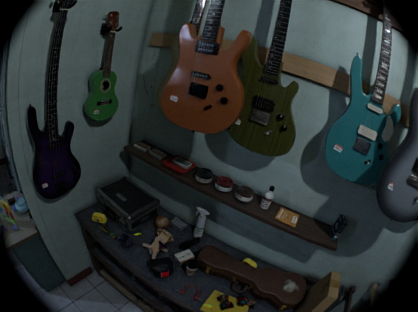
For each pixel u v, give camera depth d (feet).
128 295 4.287
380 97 1.814
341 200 2.818
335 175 2.798
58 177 2.808
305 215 3.175
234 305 2.792
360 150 2.121
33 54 1.982
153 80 4.024
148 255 3.505
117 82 3.832
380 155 1.991
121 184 4.576
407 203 1.418
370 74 2.126
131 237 3.798
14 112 2.046
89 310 3.532
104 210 4.253
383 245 2.452
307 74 2.591
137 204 4.119
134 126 4.638
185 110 2.581
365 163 2.140
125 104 4.274
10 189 6.109
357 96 2.015
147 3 3.439
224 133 3.575
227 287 3.159
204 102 2.425
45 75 2.363
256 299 2.942
